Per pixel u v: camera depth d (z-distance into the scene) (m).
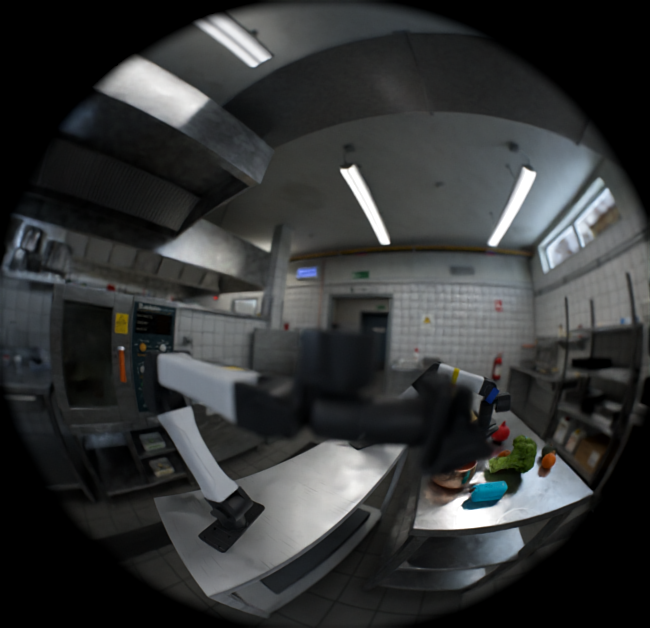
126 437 0.480
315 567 0.254
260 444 1.696
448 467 0.122
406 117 0.804
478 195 1.494
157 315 0.766
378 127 0.990
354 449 0.655
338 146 1.295
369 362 0.165
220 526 0.171
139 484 0.403
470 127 0.650
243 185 0.900
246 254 2.463
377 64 0.254
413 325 3.191
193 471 0.203
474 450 0.123
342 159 1.481
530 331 2.128
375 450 0.641
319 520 0.265
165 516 0.124
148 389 0.213
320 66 0.301
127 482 0.346
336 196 2.161
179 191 1.003
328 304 3.930
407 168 1.461
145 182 0.713
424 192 1.790
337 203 2.319
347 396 0.177
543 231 1.430
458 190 1.555
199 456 0.218
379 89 0.445
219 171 0.966
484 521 0.123
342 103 0.598
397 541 0.282
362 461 0.564
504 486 0.184
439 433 0.136
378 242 3.401
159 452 0.654
